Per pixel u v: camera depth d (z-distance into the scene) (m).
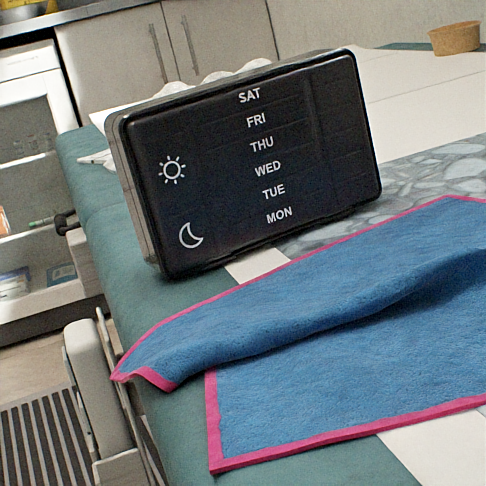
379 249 0.459
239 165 0.492
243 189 0.496
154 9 2.293
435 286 0.379
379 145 0.716
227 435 0.309
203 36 2.346
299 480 0.275
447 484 0.254
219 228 0.494
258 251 0.515
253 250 0.519
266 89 0.490
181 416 0.342
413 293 0.380
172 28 2.318
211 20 2.341
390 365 0.330
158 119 0.465
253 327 0.367
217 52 2.367
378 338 0.354
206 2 2.325
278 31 2.353
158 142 0.468
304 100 0.501
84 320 0.636
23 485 0.909
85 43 2.268
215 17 2.342
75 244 0.767
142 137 0.463
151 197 0.473
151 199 0.474
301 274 0.451
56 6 2.592
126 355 0.425
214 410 0.328
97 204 0.776
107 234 0.653
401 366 0.327
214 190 0.488
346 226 0.519
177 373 0.361
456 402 0.292
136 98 2.340
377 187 0.536
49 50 2.272
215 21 2.344
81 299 2.483
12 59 2.253
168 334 0.416
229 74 1.045
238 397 0.334
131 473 0.615
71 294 2.456
